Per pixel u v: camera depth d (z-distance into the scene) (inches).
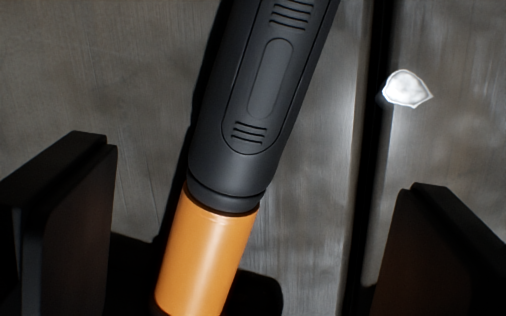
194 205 9.80
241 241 10.31
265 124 8.60
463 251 2.78
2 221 2.32
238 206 9.68
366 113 32.40
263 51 7.91
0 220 2.32
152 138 10.50
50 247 2.53
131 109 10.18
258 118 8.50
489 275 2.50
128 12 9.07
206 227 9.94
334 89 9.47
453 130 9.62
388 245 3.90
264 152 8.96
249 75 8.16
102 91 10.03
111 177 3.71
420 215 3.34
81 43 9.50
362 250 12.03
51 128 10.65
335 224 11.19
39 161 2.94
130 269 12.72
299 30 7.69
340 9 8.63
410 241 3.45
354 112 9.68
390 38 8.90
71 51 9.61
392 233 3.85
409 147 9.94
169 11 8.99
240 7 7.82
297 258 11.86
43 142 10.87
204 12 8.93
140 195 11.36
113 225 11.96
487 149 9.75
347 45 8.97
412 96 9.35
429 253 3.09
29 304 2.47
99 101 10.16
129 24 9.20
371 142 11.52
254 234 11.61
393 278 3.66
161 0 8.89
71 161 3.03
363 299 12.40
